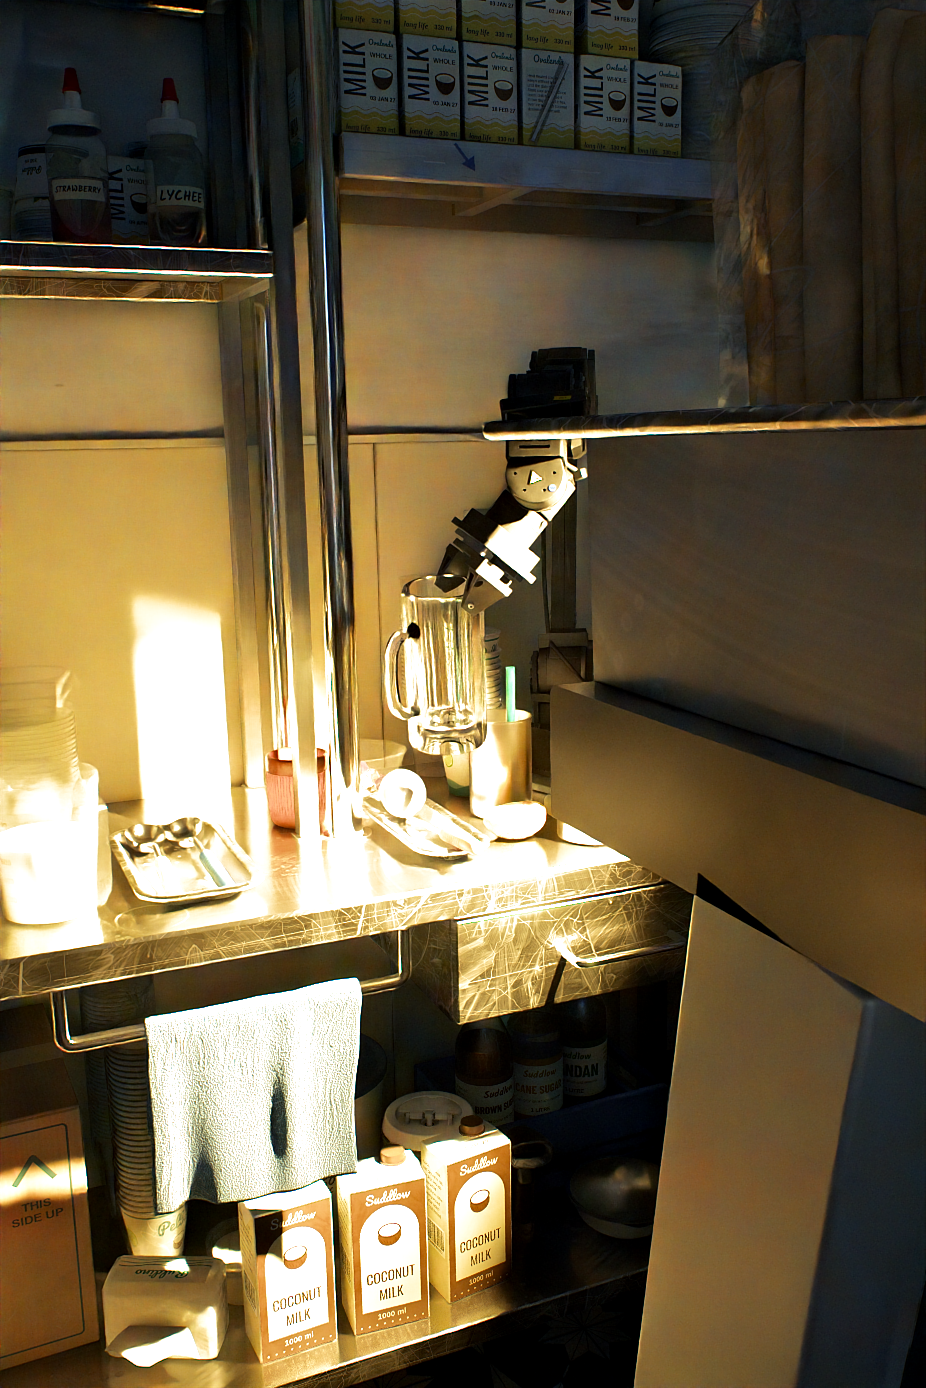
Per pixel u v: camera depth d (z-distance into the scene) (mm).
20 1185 1403
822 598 246
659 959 1494
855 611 237
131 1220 1557
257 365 1667
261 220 1613
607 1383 1665
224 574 1733
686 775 276
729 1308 281
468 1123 1551
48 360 1605
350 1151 1374
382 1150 1496
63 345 1609
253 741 1757
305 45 1364
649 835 293
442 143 1433
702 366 1984
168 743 1742
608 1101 1753
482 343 1833
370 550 1811
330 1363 1431
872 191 255
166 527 1692
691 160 1560
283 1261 1419
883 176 264
